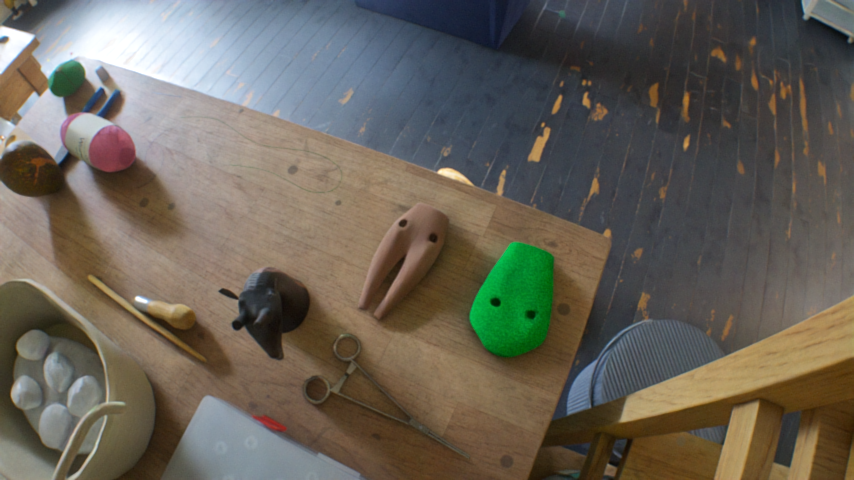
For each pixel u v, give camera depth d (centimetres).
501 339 43.9
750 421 23.0
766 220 143.8
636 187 150.7
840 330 16.9
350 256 49.8
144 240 51.4
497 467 40.1
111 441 33.5
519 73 174.1
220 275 49.2
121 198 54.2
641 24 187.5
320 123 165.9
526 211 51.6
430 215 49.0
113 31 201.1
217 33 192.5
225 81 178.2
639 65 175.9
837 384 17.8
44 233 52.4
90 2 216.8
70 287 48.9
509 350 43.7
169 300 48.0
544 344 45.1
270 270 42.0
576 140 159.5
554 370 43.9
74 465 38.9
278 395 43.5
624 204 148.0
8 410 39.0
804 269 135.2
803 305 129.8
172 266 49.8
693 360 92.0
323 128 164.8
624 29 185.8
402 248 48.6
